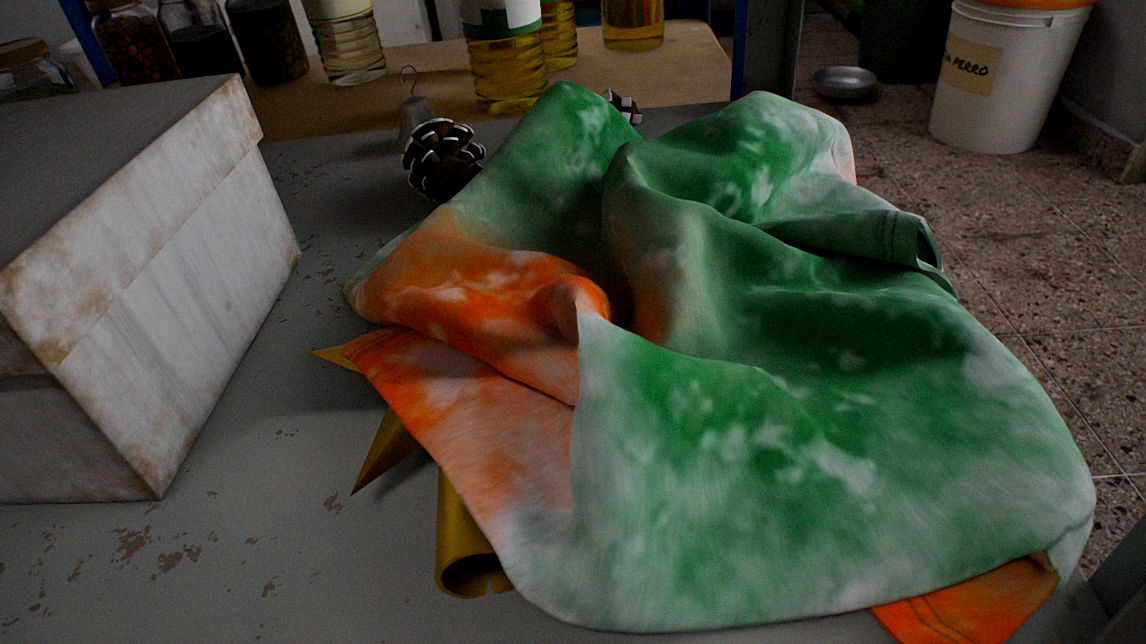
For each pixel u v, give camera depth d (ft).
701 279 0.974
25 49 1.954
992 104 4.927
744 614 0.677
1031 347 3.448
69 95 1.132
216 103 1.047
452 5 7.616
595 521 0.661
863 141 5.547
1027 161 5.034
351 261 1.324
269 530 0.830
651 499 0.696
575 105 1.386
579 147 1.381
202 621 0.737
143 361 0.865
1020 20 4.486
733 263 1.032
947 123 5.286
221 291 1.056
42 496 0.877
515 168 1.282
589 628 0.657
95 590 0.779
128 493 0.867
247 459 0.929
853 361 0.920
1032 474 0.729
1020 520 0.678
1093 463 2.844
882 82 6.547
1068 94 5.172
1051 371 3.300
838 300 0.950
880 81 6.573
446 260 1.020
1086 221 4.322
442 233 1.063
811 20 8.384
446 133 1.432
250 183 1.163
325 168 1.698
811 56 7.324
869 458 0.792
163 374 0.903
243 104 1.129
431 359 0.918
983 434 0.793
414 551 0.789
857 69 6.385
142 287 0.872
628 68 2.436
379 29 7.626
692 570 0.706
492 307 0.925
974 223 4.420
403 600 0.739
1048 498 0.697
